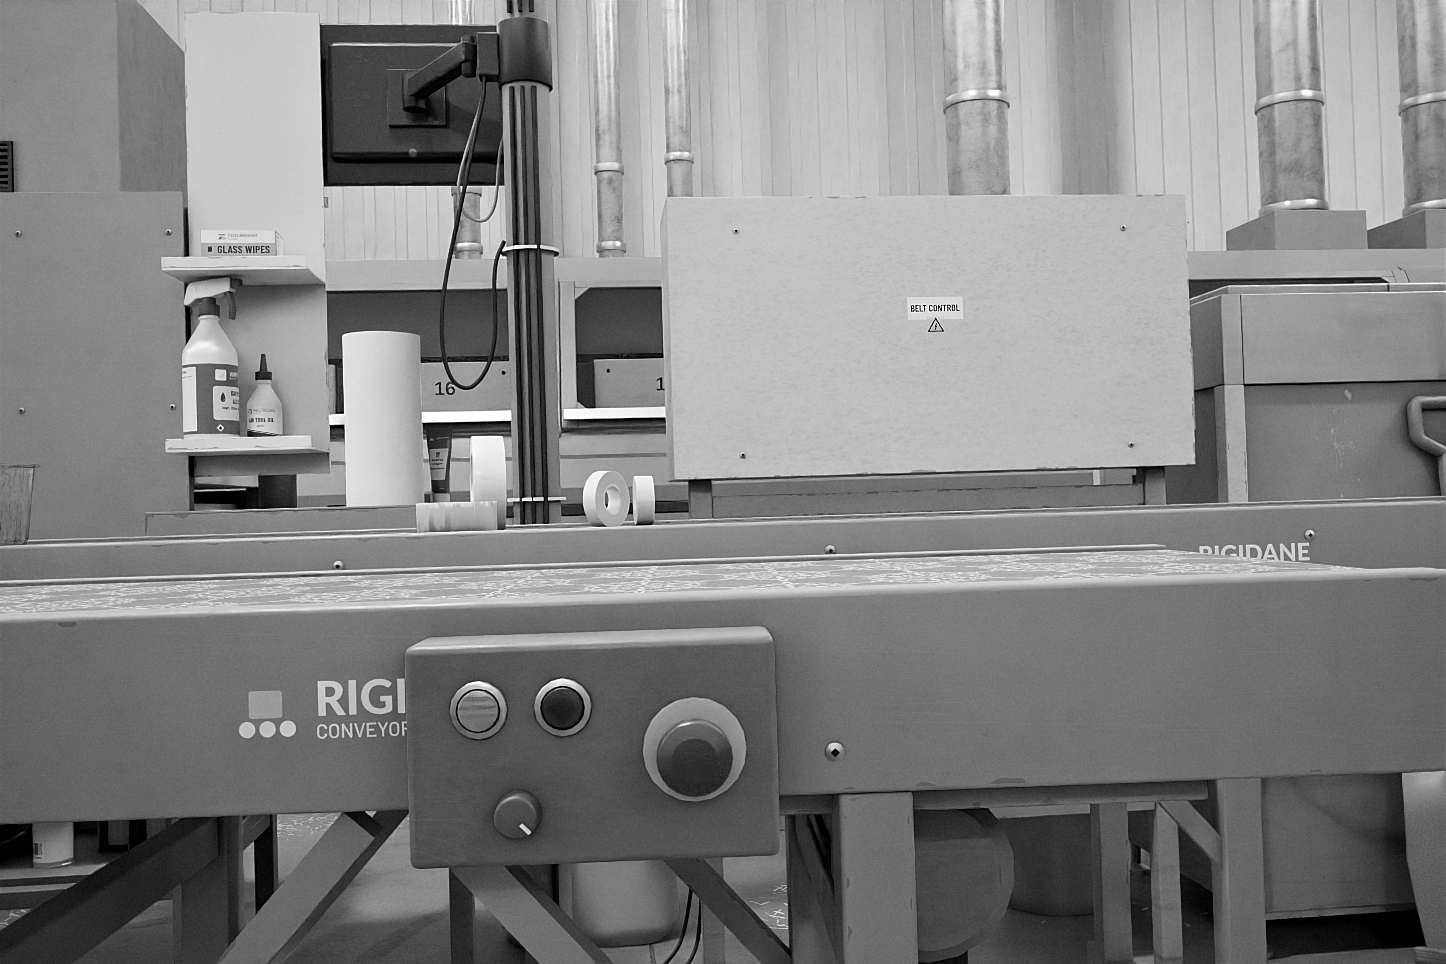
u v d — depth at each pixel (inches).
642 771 27.04
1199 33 265.08
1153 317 90.37
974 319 89.04
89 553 55.59
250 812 28.95
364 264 171.69
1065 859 104.97
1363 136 267.82
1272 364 94.50
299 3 246.26
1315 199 197.24
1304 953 95.26
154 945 104.98
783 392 87.55
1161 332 90.40
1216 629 29.62
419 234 247.94
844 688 29.36
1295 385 95.15
